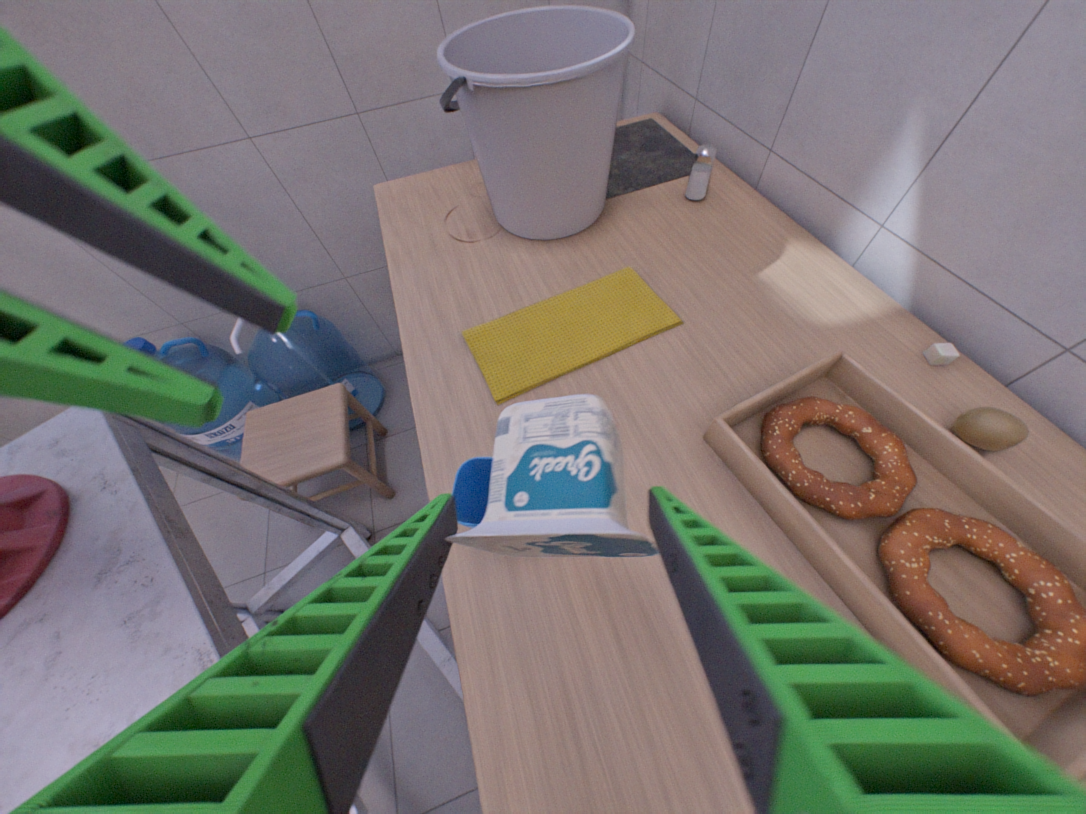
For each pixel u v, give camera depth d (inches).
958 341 19.57
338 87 33.68
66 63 28.01
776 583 3.07
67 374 2.43
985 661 11.75
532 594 14.86
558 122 20.05
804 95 22.93
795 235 24.93
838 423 16.51
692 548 3.55
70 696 13.28
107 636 14.20
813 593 14.14
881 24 18.42
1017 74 14.97
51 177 2.73
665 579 14.77
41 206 2.95
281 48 30.78
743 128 27.87
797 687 2.22
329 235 43.14
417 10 31.61
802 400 17.16
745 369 19.66
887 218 20.81
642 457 17.53
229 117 32.93
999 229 16.81
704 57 29.20
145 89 30.17
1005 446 15.45
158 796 2.07
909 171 19.21
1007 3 14.67
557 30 24.13
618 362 20.57
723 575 3.17
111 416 20.49
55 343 2.41
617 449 5.40
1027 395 17.74
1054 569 12.82
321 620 2.95
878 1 18.26
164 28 28.17
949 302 19.39
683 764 11.98
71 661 13.86
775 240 24.83
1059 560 13.50
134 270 39.61
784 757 2.08
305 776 2.14
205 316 45.78
